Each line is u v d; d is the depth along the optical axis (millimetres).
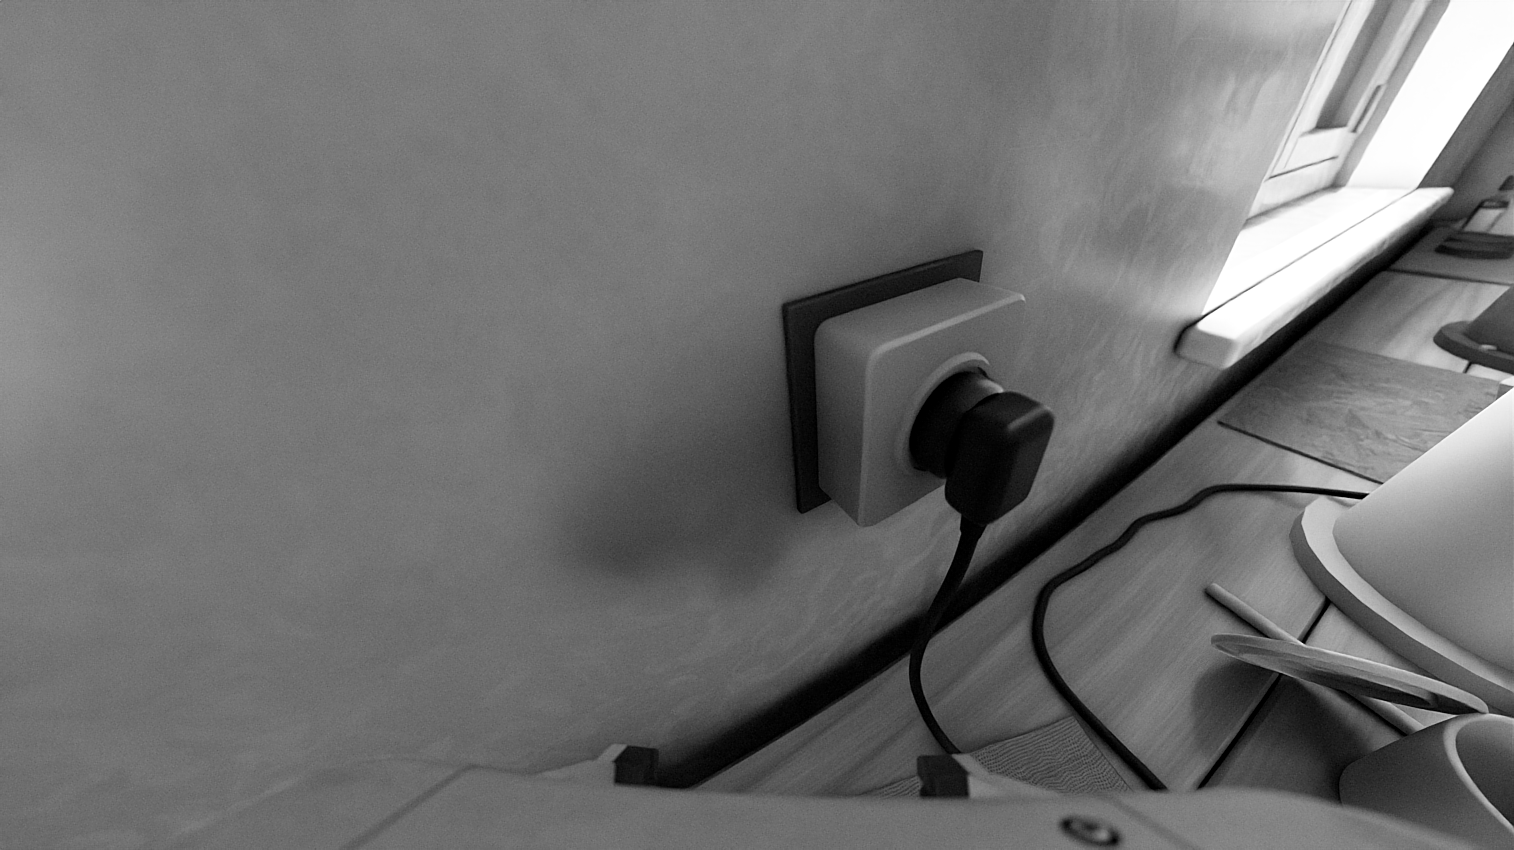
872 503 143
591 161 87
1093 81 140
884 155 117
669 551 154
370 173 71
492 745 164
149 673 91
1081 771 199
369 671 121
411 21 64
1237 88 187
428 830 58
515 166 82
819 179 113
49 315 59
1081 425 287
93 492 72
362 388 87
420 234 80
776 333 130
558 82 78
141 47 52
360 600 109
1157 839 54
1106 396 286
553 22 73
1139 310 248
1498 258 626
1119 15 131
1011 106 129
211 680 99
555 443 115
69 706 85
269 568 94
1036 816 63
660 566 156
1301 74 213
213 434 77
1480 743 147
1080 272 194
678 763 253
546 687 161
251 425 80
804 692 283
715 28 85
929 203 133
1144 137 169
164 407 72
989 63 118
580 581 142
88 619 80
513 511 118
